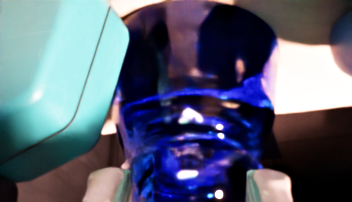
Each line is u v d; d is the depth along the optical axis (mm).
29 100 173
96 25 200
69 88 186
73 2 188
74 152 200
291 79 303
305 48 278
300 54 283
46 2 190
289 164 2639
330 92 314
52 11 186
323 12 254
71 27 186
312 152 2517
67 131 190
